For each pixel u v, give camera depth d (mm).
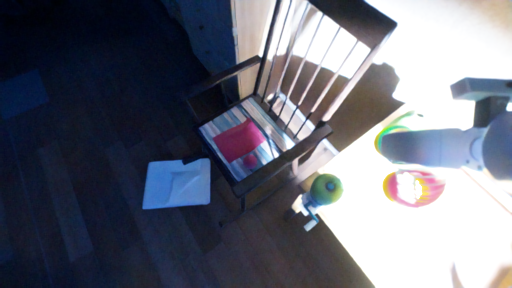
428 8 720
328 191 616
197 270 1275
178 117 1756
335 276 1279
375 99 1083
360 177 787
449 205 747
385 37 649
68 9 2348
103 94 1841
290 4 876
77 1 2416
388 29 635
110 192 1468
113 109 1775
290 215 1245
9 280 1229
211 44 1465
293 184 1527
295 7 1208
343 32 1036
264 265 1296
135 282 1240
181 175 1473
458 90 275
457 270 659
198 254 1313
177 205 1422
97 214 1402
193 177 1463
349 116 1302
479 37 654
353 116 1274
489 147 237
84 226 1368
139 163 1568
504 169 226
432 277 649
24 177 1500
